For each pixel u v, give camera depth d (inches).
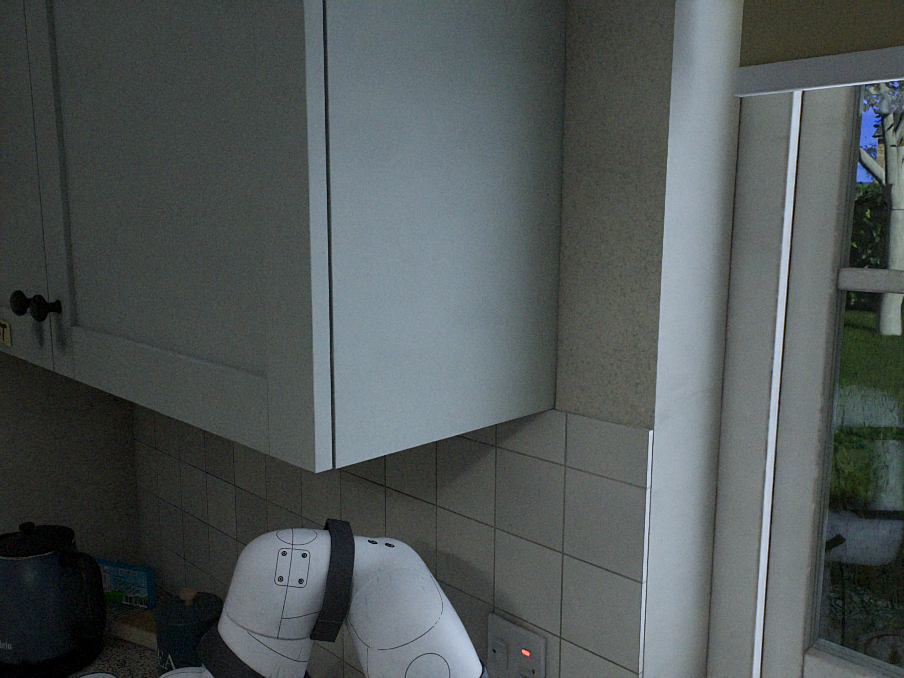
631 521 32.09
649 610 32.73
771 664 35.77
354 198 25.51
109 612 60.52
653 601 32.88
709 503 35.50
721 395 35.10
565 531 34.55
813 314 32.75
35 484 60.63
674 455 32.71
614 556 32.88
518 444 35.91
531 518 35.86
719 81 31.67
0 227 45.96
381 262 26.61
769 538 35.18
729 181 33.27
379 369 27.10
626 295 31.48
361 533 45.01
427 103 27.23
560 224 33.35
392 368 27.52
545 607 35.86
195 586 60.59
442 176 28.13
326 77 24.32
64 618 52.60
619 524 32.52
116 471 64.92
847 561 151.67
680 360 32.14
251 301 27.90
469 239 29.48
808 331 32.97
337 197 25.03
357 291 26.03
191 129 29.47
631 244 31.07
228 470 55.03
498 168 30.14
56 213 38.89
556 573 35.18
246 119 26.82
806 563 34.13
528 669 36.52
